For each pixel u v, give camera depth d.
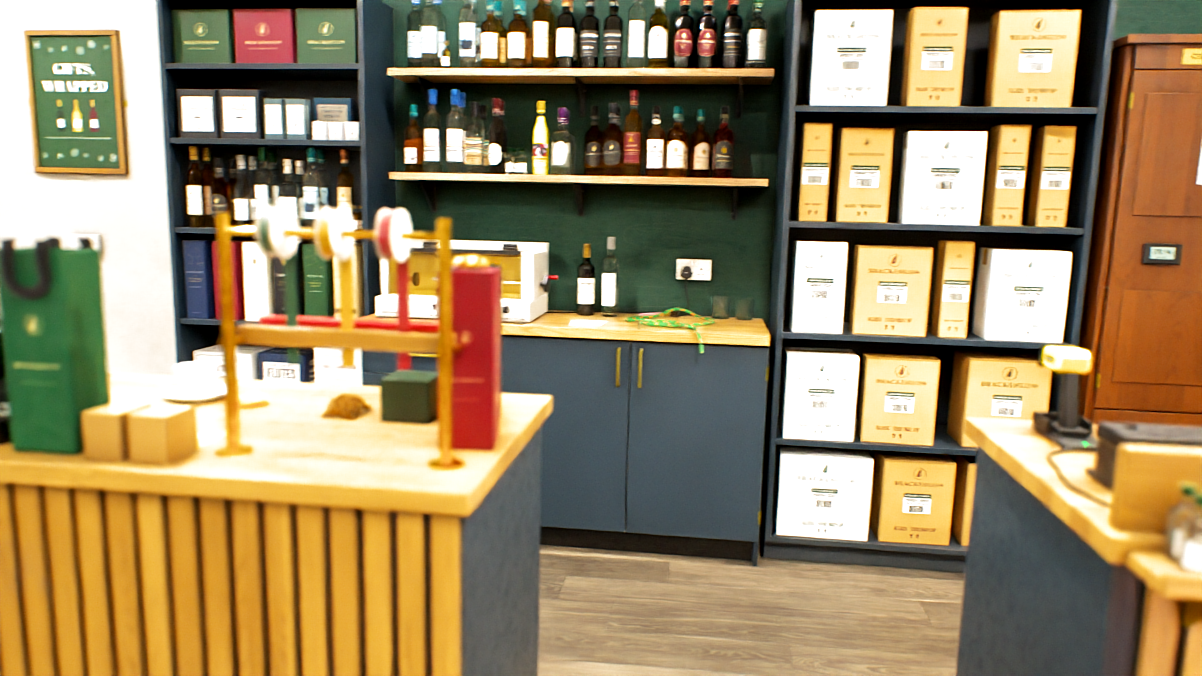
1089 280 3.005
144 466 1.409
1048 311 3.018
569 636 2.671
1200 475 1.194
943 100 2.972
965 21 2.925
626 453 3.211
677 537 3.306
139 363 3.982
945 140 2.979
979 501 1.827
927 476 3.181
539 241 3.635
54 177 3.894
